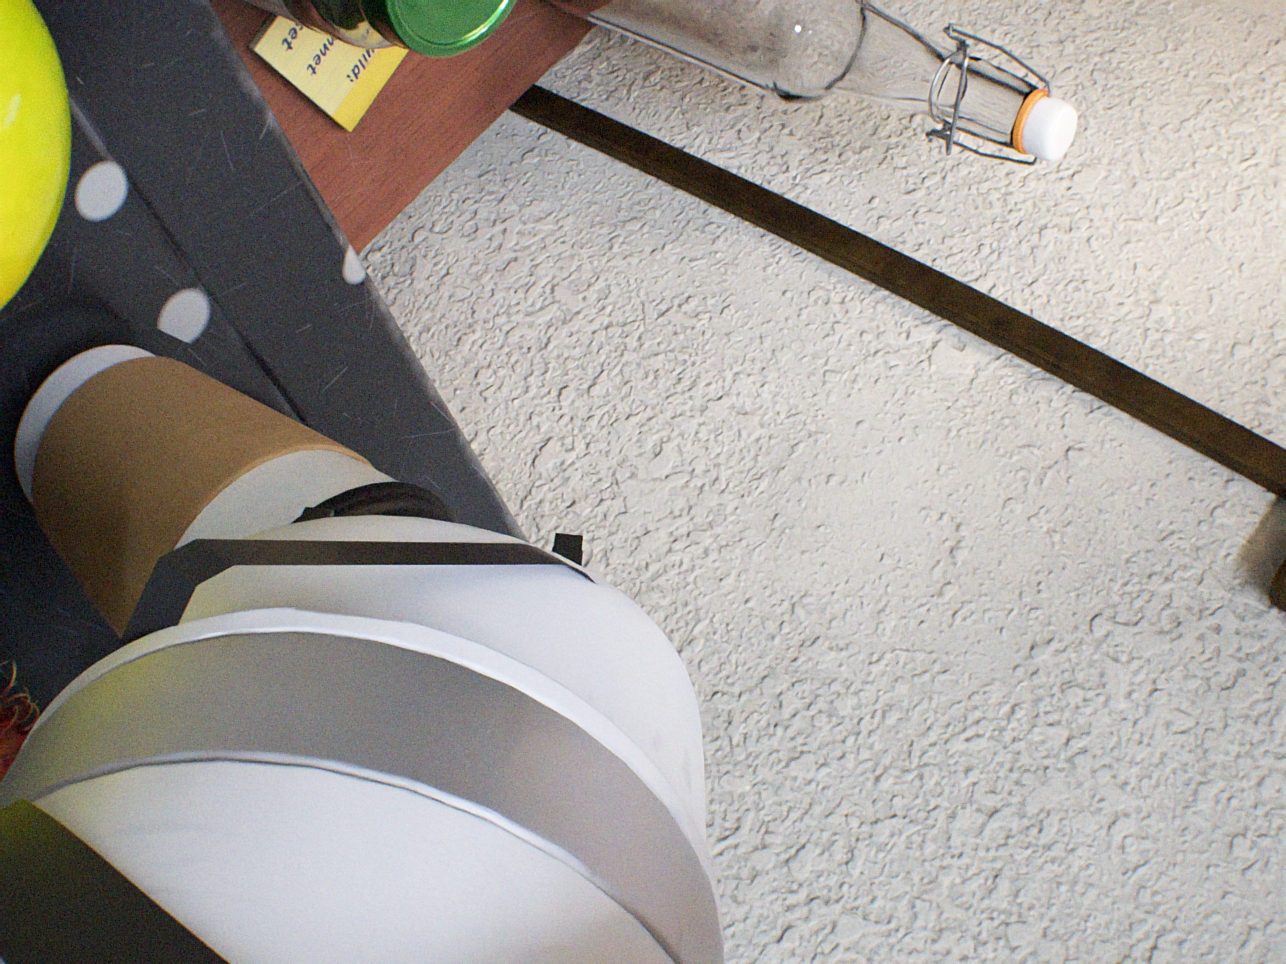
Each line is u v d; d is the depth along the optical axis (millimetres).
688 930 132
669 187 763
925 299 679
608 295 735
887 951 543
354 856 109
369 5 515
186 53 312
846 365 682
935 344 676
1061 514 618
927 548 625
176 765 117
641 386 702
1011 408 650
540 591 177
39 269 310
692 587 642
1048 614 597
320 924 102
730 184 741
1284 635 566
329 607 164
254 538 185
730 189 739
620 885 124
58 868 103
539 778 128
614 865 126
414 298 765
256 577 173
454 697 131
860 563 629
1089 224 691
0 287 226
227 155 334
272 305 367
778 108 775
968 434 648
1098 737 565
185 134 322
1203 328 647
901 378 671
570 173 785
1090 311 666
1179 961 513
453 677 134
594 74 821
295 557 151
